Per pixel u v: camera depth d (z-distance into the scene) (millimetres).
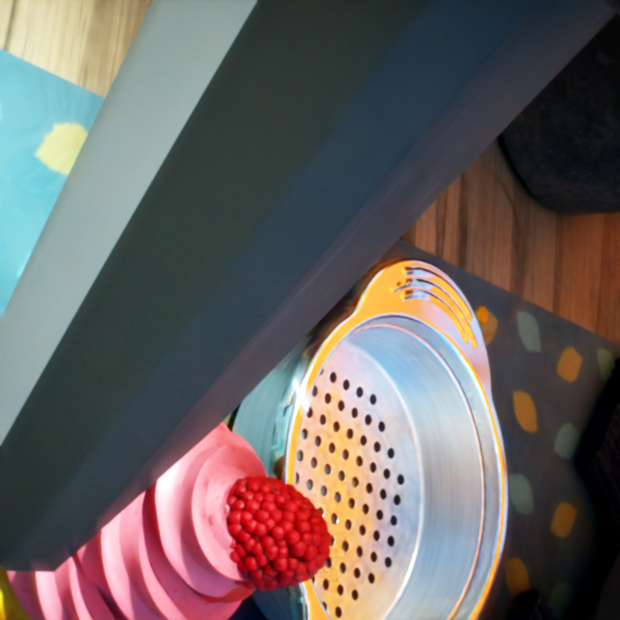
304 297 55
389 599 366
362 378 368
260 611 331
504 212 442
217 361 52
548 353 456
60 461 62
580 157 426
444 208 414
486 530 367
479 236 428
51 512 66
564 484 456
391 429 376
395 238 71
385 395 375
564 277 471
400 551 373
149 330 51
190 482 228
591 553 467
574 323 472
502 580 419
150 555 229
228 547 227
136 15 317
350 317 323
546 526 444
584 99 413
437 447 379
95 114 303
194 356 52
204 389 54
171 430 58
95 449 59
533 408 444
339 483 358
